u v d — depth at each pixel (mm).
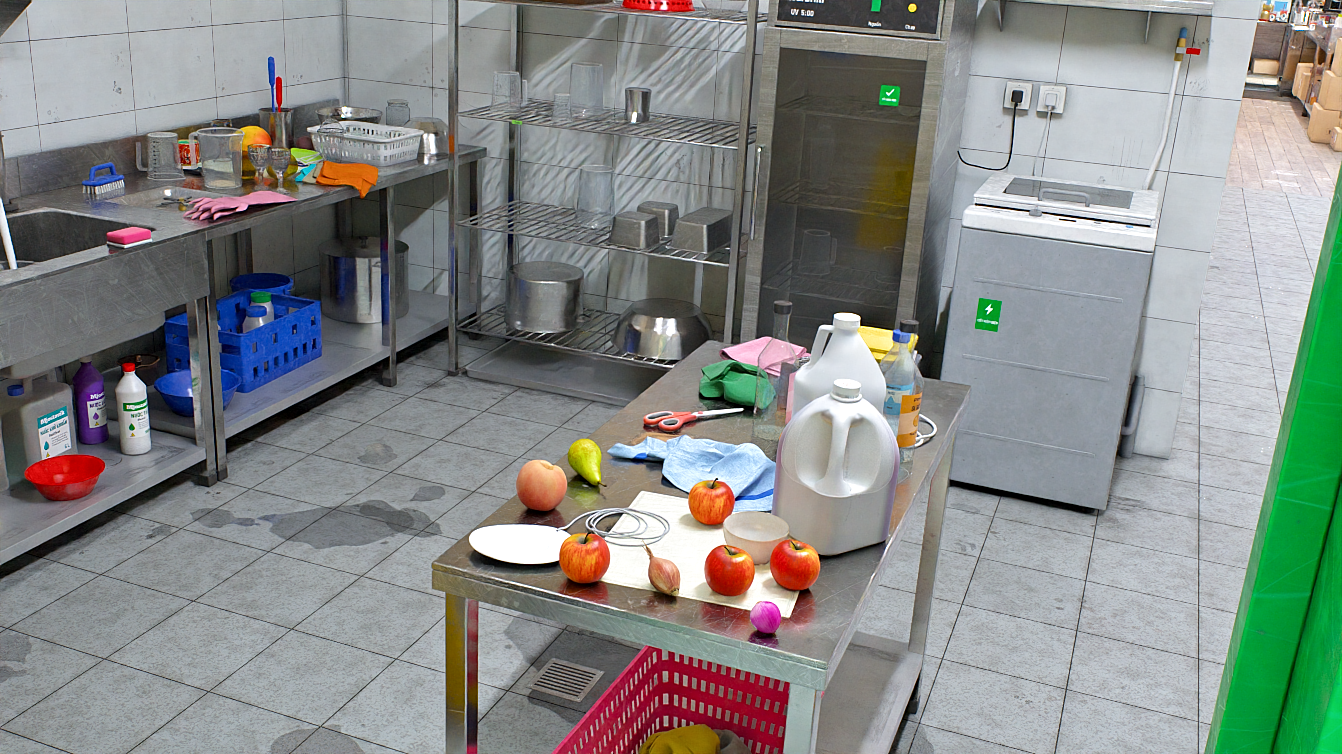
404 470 4085
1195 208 4251
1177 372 4426
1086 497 4026
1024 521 3984
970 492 4167
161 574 3387
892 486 1984
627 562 1914
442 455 4212
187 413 3974
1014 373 3994
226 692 2907
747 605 1814
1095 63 4233
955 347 4039
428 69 5150
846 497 1932
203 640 3102
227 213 3785
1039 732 2936
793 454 1976
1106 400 3914
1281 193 9564
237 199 3873
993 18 4309
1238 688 298
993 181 4193
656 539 1990
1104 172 4322
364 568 3477
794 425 1980
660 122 4854
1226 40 4072
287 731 2784
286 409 4509
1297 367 285
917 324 2258
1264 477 4421
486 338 5365
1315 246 7916
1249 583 299
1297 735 274
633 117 4615
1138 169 4280
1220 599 3580
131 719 2794
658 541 1984
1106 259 3793
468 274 5365
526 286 4792
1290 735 282
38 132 3915
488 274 5329
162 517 3690
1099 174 4331
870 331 2711
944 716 2974
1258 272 7202
